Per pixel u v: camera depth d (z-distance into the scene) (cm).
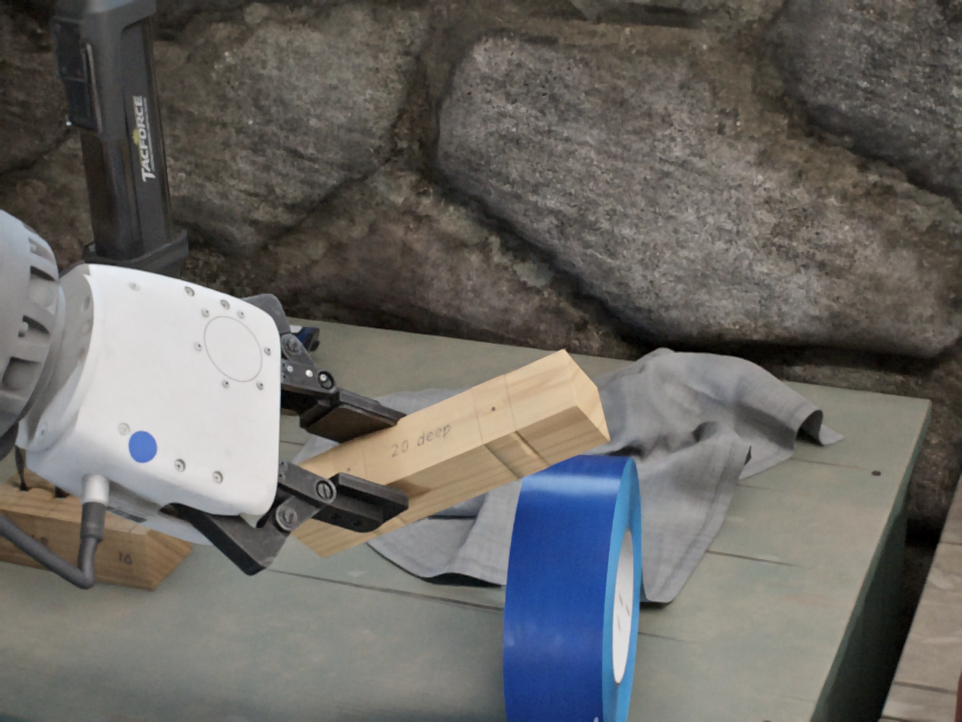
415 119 141.8
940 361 135.1
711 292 136.2
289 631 110.4
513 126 136.1
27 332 72.5
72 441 75.0
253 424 80.4
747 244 133.6
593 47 133.0
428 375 139.3
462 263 144.1
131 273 79.6
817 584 112.4
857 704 125.7
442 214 144.0
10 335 71.4
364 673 106.4
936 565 113.6
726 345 139.3
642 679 104.8
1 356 71.3
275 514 81.1
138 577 114.7
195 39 145.0
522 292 143.8
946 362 134.9
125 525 114.1
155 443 76.6
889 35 124.1
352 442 87.6
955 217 129.4
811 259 132.3
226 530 79.3
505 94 135.3
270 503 80.0
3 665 108.3
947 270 131.1
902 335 132.5
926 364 135.7
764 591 112.0
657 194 134.5
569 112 134.1
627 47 132.1
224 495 78.2
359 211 147.2
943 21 123.0
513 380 85.2
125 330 77.6
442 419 85.9
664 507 119.8
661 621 109.8
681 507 119.8
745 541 117.1
